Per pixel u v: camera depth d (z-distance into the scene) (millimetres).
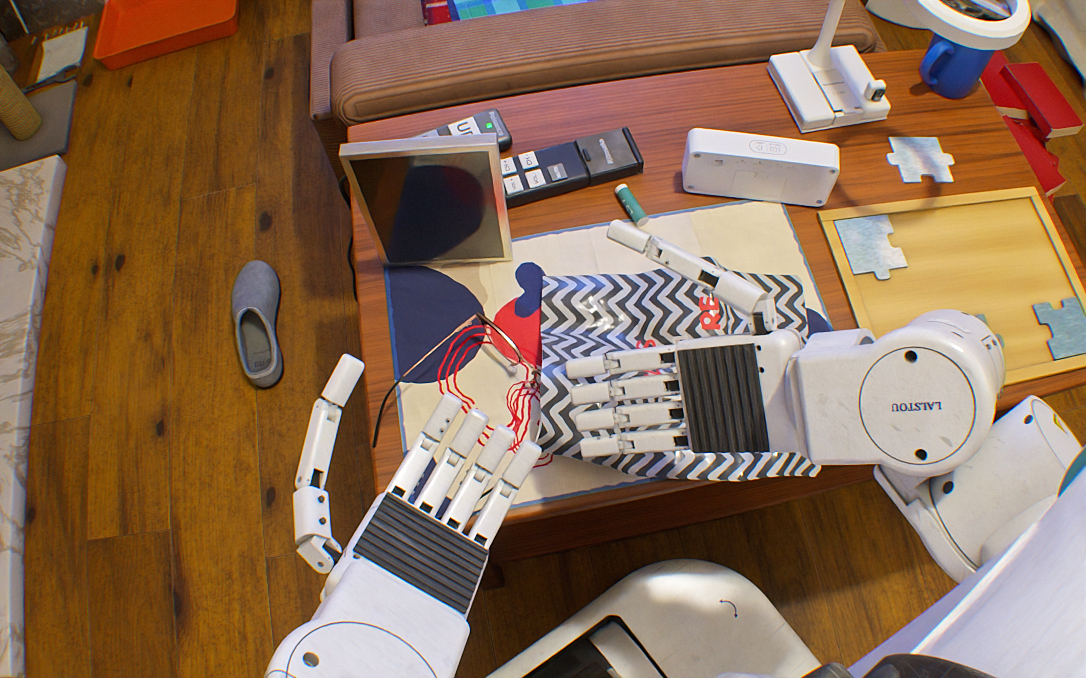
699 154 768
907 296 769
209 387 1401
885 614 1202
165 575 1239
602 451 564
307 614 1216
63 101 1732
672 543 1269
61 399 1389
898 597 1214
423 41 949
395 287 782
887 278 774
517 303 772
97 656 1167
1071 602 92
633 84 903
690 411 519
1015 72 1380
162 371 1416
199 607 1216
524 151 858
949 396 373
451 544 450
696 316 727
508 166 819
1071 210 1570
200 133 1687
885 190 833
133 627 1194
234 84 1755
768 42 959
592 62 940
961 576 398
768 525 1279
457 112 886
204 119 1707
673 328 732
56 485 1308
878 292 771
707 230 808
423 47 944
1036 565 107
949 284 775
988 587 115
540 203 826
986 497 385
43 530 1267
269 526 1283
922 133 872
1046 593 98
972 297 767
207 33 1796
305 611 1218
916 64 925
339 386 445
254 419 1373
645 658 827
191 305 1481
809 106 854
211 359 1427
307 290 1493
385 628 323
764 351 482
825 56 872
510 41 945
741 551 1260
